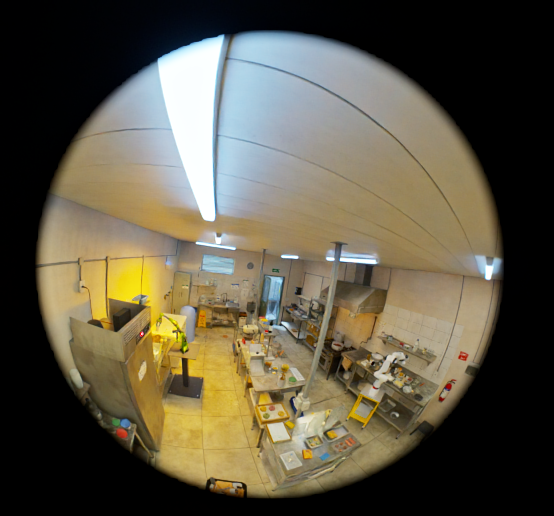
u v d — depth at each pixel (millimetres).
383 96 125
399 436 1269
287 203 702
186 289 5127
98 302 1264
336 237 1241
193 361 3341
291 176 460
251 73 138
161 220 1529
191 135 219
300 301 6693
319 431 1223
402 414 1637
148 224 1933
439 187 268
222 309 5436
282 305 6741
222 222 1341
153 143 302
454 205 297
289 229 1257
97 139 206
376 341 3089
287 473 686
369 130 210
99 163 328
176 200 816
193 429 1562
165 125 243
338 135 250
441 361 1560
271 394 2528
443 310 1828
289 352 4595
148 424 924
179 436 1340
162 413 1439
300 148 320
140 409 883
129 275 2058
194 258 5578
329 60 96
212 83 129
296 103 193
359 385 2643
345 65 97
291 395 2762
